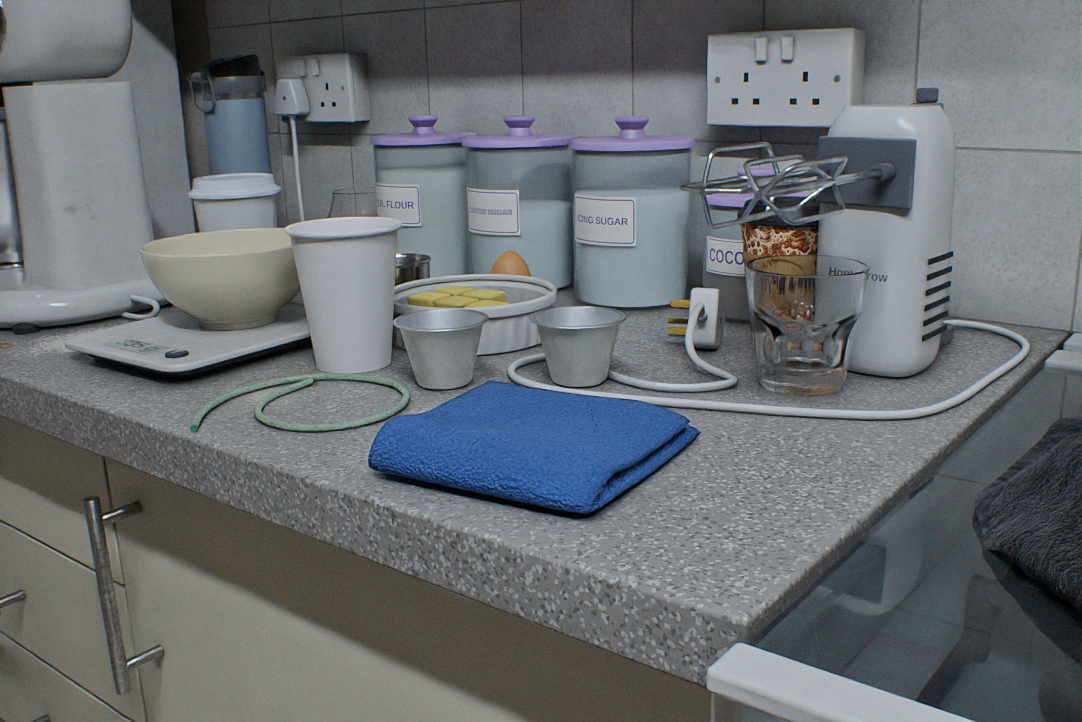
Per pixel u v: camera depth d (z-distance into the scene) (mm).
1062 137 837
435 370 738
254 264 824
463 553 523
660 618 452
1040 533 453
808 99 930
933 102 776
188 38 1543
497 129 1205
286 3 1378
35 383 794
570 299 1040
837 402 700
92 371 823
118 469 819
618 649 472
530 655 569
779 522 516
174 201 1518
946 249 737
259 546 715
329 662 696
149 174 1479
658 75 1056
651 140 950
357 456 621
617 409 625
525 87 1165
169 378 797
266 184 1016
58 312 962
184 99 1586
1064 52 820
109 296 990
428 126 1142
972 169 888
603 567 474
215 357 788
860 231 726
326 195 1420
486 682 598
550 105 1150
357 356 792
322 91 1326
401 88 1284
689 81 1036
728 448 619
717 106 987
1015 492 496
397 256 1056
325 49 1352
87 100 959
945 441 623
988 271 900
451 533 525
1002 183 875
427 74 1252
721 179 654
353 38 1315
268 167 1376
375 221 829
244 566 734
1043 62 832
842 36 896
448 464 557
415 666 637
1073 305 863
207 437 661
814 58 917
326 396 741
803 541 495
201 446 655
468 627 596
